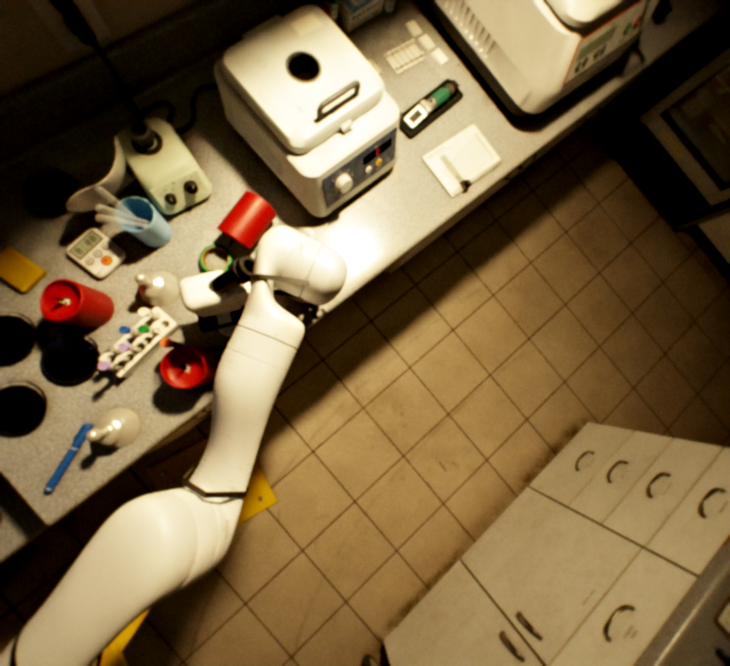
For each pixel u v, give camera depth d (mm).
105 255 691
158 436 683
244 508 1498
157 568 288
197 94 780
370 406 1657
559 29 691
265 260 366
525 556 1314
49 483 630
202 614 1434
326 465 1590
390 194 831
